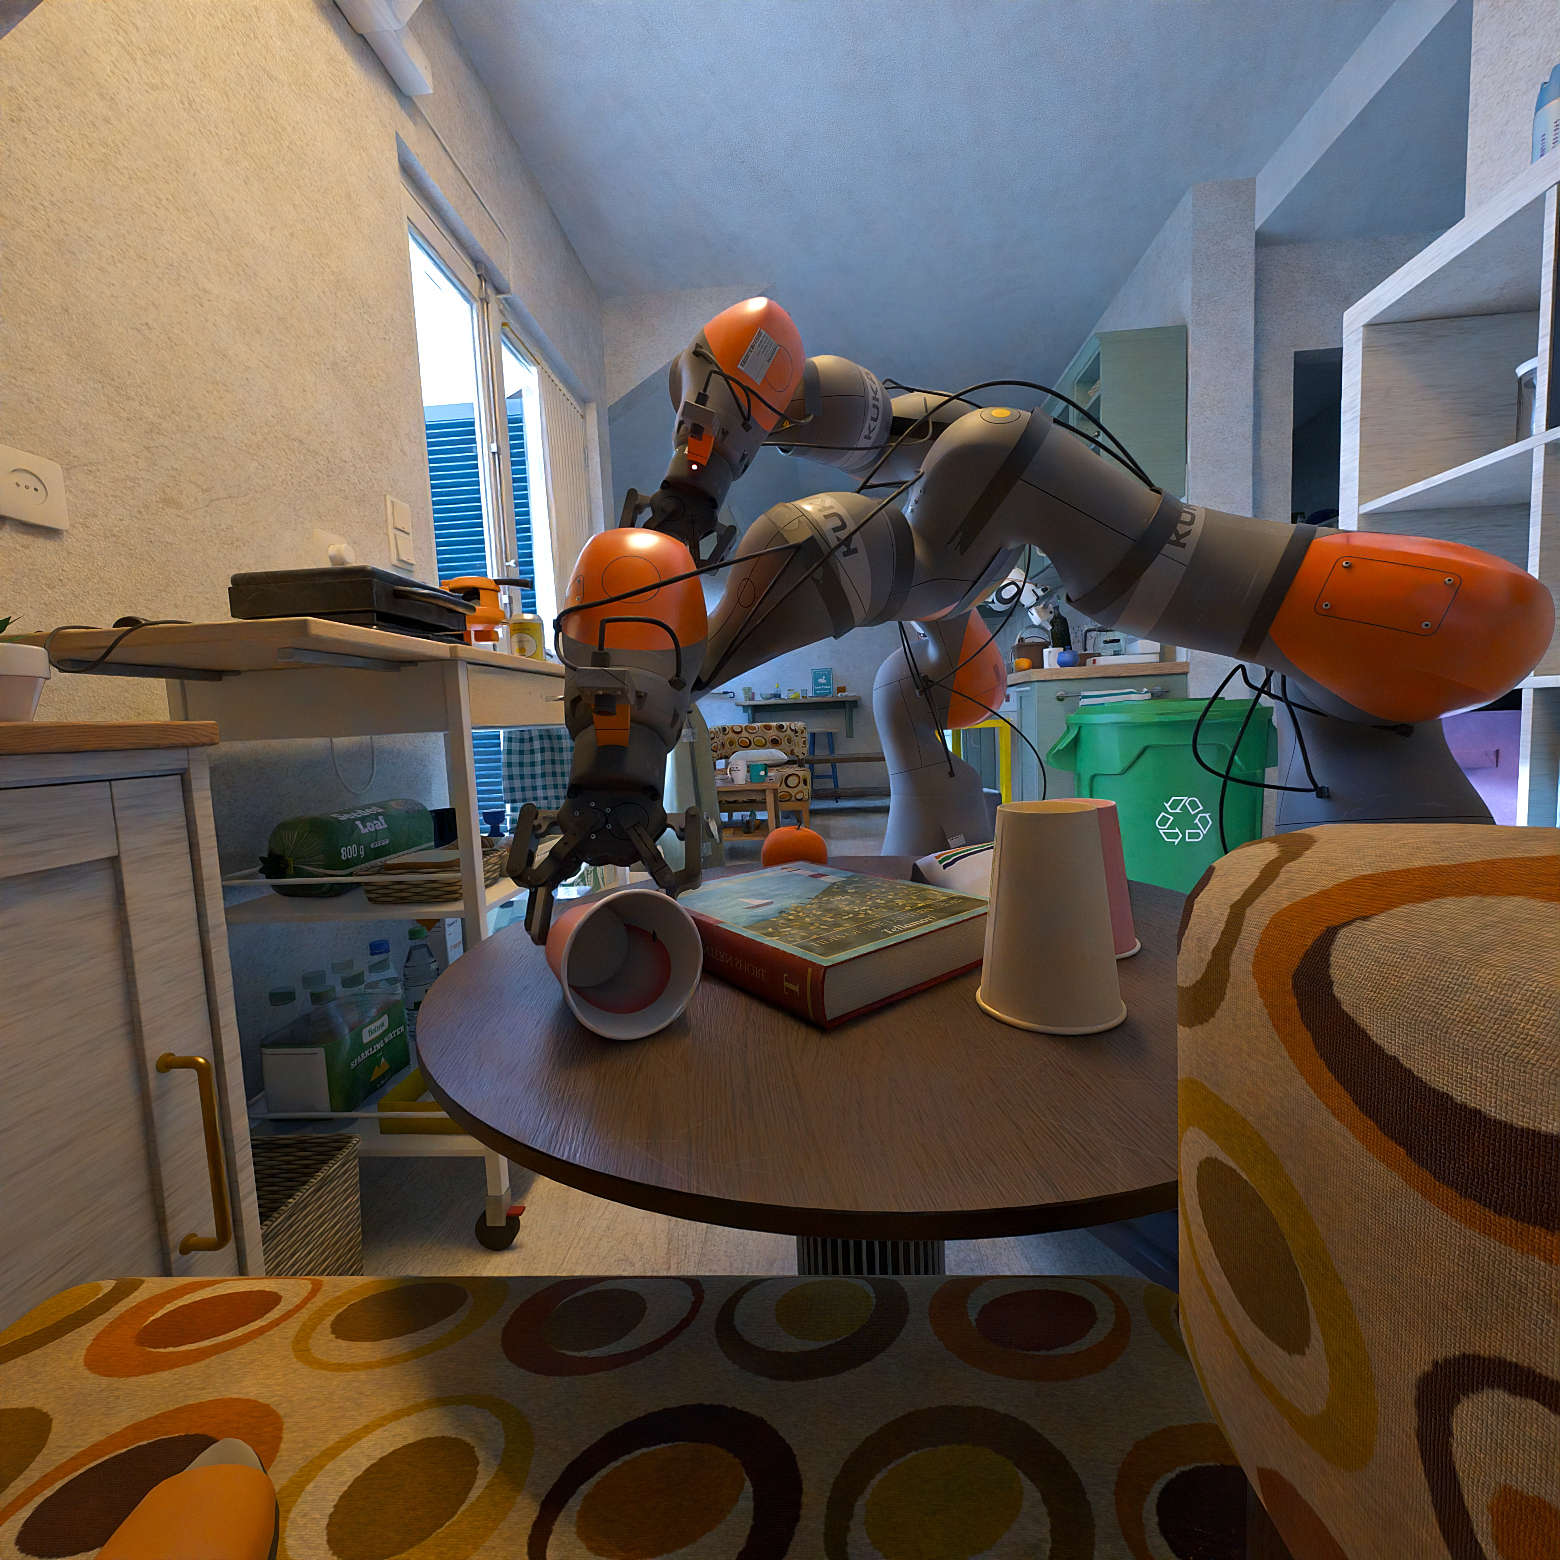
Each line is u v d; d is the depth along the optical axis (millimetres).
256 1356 359
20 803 481
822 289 3169
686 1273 939
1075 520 670
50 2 893
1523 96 1412
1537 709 1037
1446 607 559
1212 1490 281
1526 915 127
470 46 1980
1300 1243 178
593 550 594
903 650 1270
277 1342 368
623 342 3165
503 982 529
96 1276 524
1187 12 1979
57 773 498
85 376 915
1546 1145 116
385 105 1595
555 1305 387
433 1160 1215
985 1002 439
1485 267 1162
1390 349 1325
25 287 850
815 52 2044
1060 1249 951
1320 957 168
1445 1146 135
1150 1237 773
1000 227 2818
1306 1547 182
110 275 953
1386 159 2309
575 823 519
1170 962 507
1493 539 1341
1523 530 1336
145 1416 327
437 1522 275
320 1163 952
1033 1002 409
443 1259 984
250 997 1131
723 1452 299
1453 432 1330
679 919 453
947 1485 281
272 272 1239
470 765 943
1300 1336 180
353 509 1428
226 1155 631
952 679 1207
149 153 1017
